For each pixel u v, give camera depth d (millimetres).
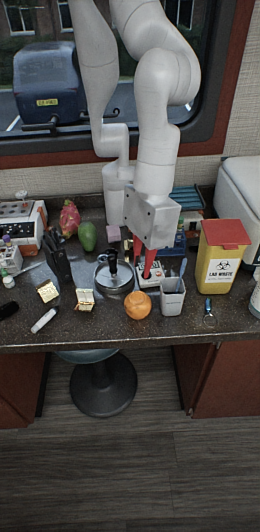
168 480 1170
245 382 951
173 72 376
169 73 374
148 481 1171
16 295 777
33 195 1058
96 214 1049
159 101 392
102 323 694
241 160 857
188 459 1219
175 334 660
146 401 1405
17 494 1165
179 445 1259
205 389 982
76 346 669
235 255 633
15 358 1119
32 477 1203
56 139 912
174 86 388
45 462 1239
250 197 708
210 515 1089
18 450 1278
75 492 1158
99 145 781
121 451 1254
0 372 983
